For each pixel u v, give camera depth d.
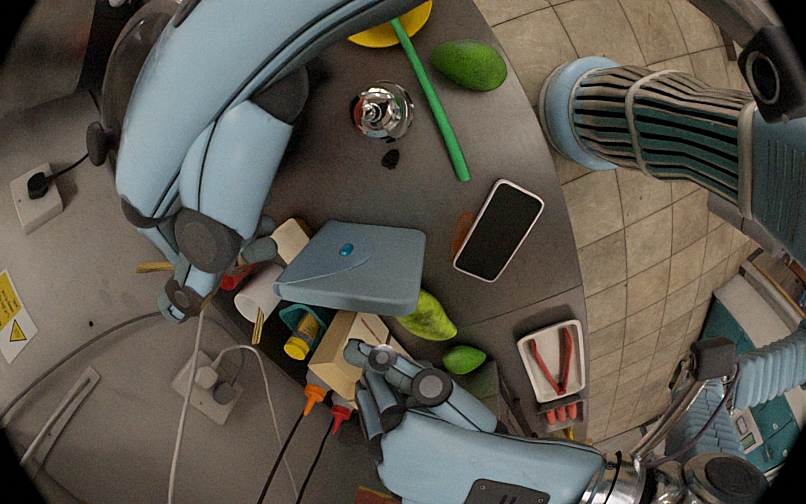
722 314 0.958
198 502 0.187
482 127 0.292
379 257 0.305
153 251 0.326
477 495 0.084
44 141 0.118
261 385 0.427
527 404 0.581
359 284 0.260
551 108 0.768
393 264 0.294
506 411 0.410
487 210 0.334
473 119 0.289
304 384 0.491
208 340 0.371
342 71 0.281
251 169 0.055
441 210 0.356
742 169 0.157
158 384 0.251
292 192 0.379
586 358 0.462
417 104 0.291
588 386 0.516
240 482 0.273
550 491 0.070
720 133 0.185
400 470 0.104
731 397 0.094
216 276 0.080
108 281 0.232
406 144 0.319
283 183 0.374
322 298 0.250
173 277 0.071
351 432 0.475
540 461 0.083
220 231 0.060
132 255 0.285
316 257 0.296
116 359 0.203
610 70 0.497
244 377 0.403
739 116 0.128
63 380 0.105
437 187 0.341
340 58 0.272
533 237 0.351
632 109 0.410
